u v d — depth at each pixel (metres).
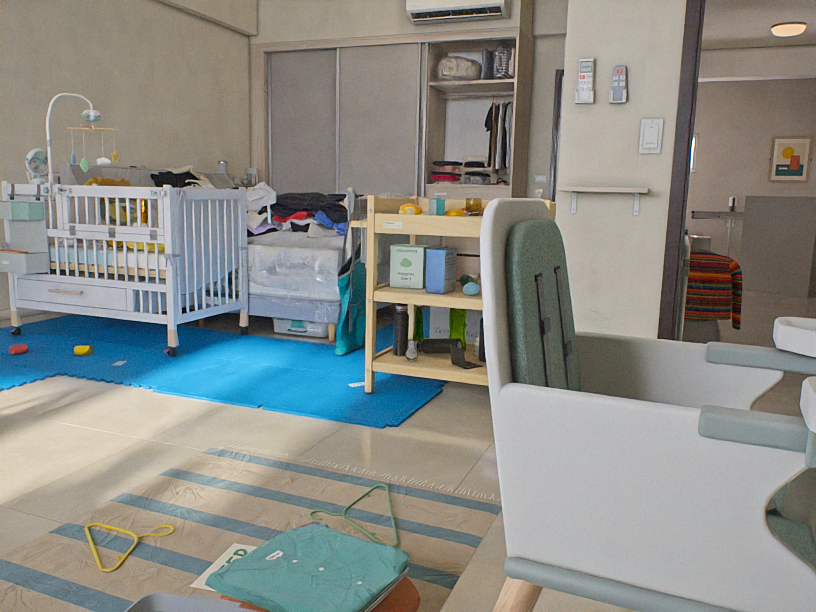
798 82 8.424
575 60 2.415
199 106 6.410
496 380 0.731
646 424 0.671
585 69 2.385
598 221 2.466
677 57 2.295
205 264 3.976
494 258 0.737
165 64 5.950
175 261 3.695
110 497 2.061
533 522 0.736
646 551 0.689
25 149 4.753
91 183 4.795
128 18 5.518
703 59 7.470
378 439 2.605
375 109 6.664
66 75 5.015
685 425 0.656
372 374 3.139
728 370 0.944
